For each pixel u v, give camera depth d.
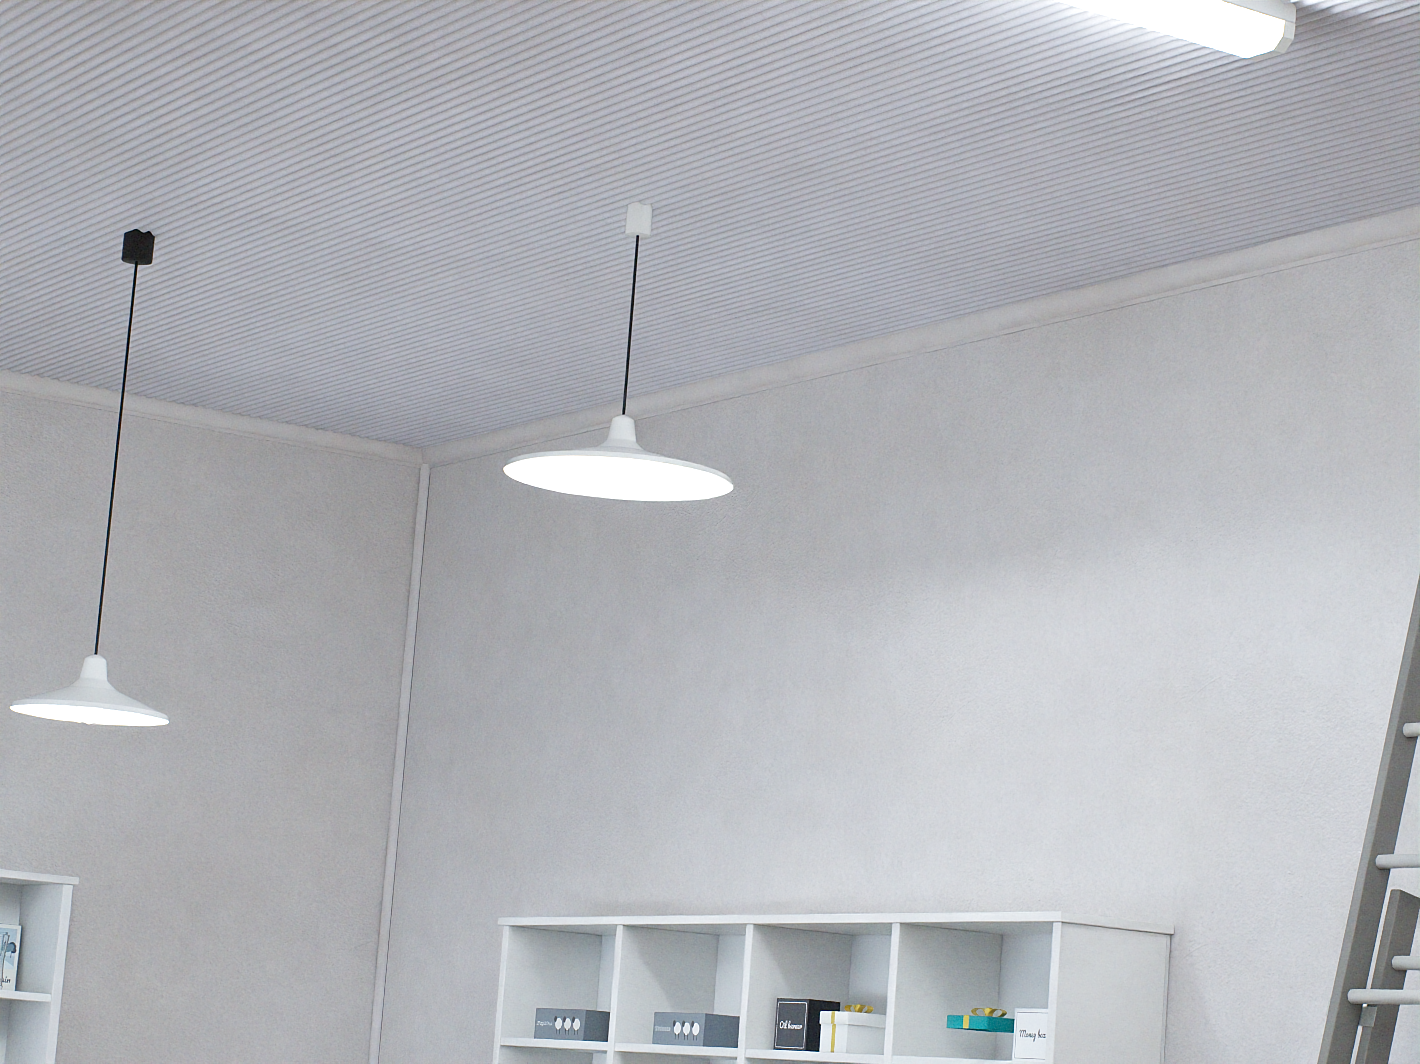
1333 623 7.511
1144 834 7.928
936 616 8.724
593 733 10.029
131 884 10.445
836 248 8.167
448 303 9.019
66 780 10.361
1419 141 6.944
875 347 9.059
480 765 10.555
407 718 10.986
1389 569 7.392
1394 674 7.331
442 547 10.972
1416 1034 7.117
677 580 9.774
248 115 7.412
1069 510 8.340
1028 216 7.763
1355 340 7.589
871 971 8.701
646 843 9.699
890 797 8.770
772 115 7.112
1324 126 6.896
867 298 8.647
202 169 7.888
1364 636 7.424
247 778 10.692
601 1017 9.320
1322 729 7.489
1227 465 7.882
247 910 10.648
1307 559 7.611
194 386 10.368
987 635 8.535
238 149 7.678
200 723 10.622
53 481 10.432
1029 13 6.353
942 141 7.208
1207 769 7.781
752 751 9.325
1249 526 7.788
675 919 8.901
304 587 10.865
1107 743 8.088
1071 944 7.633
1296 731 7.557
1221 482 7.891
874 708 8.886
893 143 7.247
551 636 10.315
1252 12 6.134
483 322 9.233
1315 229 7.680
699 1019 8.814
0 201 8.317
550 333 9.309
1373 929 6.908
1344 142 7.014
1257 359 7.851
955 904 8.478
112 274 9.001
